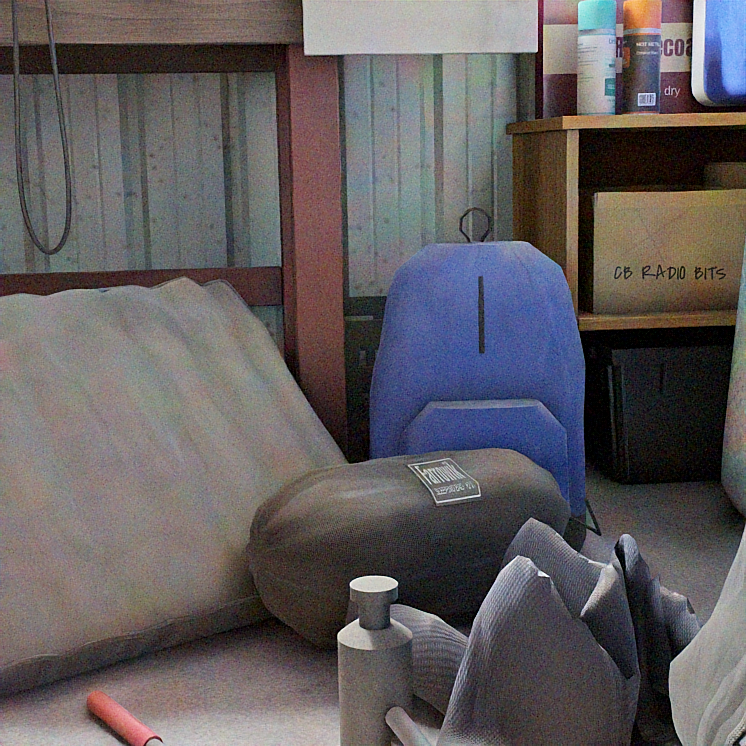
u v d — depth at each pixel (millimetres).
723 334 2422
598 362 2189
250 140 2399
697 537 1857
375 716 1080
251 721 1280
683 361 2101
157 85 2364
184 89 2370
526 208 2260
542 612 1121
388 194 2445
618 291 2073
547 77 2291
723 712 990
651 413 2125
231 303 1852
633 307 2080
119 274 2255
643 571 1208
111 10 1687
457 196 2460
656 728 1200
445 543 1392
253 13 1708
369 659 1071
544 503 1461
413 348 1668
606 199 2043
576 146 1976
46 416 1560
